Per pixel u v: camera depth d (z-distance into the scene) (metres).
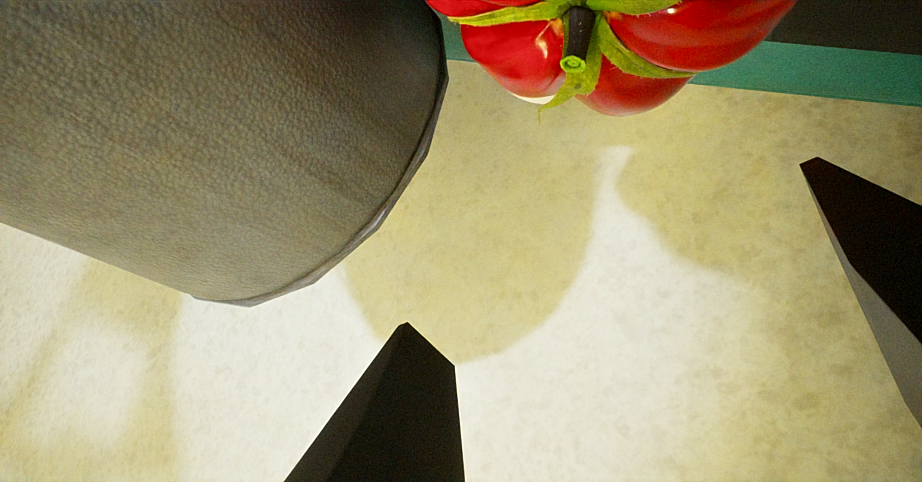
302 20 0.151
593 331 0.317
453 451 0.072
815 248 0.285
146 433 0.433
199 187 0.156
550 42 0.132
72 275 0.544
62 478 0.454
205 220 0.165
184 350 0.446
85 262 0.542
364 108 0.174
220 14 0.135
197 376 0.431
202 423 0.413
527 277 0.345
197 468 0.401
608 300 0.319
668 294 0.307
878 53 0.181
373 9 0.173
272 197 0.169
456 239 0.375
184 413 0.423
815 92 0.210
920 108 0.287
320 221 0.184
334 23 0.160
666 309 0.305
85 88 0.126
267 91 0.150
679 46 0.121
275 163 0.162
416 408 0.069
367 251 0.403
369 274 0.395
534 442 0.310
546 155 0.369
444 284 0.367
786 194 0.299
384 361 0.069
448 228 0.381
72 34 0.119
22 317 0.555
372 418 0.063
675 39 0.118
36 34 0.116
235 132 0.150
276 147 0.159
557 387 0.315
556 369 0.318
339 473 0.058
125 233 0.163
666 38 0.119
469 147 0.397
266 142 0.157
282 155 0.162
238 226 0.171
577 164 0.357
